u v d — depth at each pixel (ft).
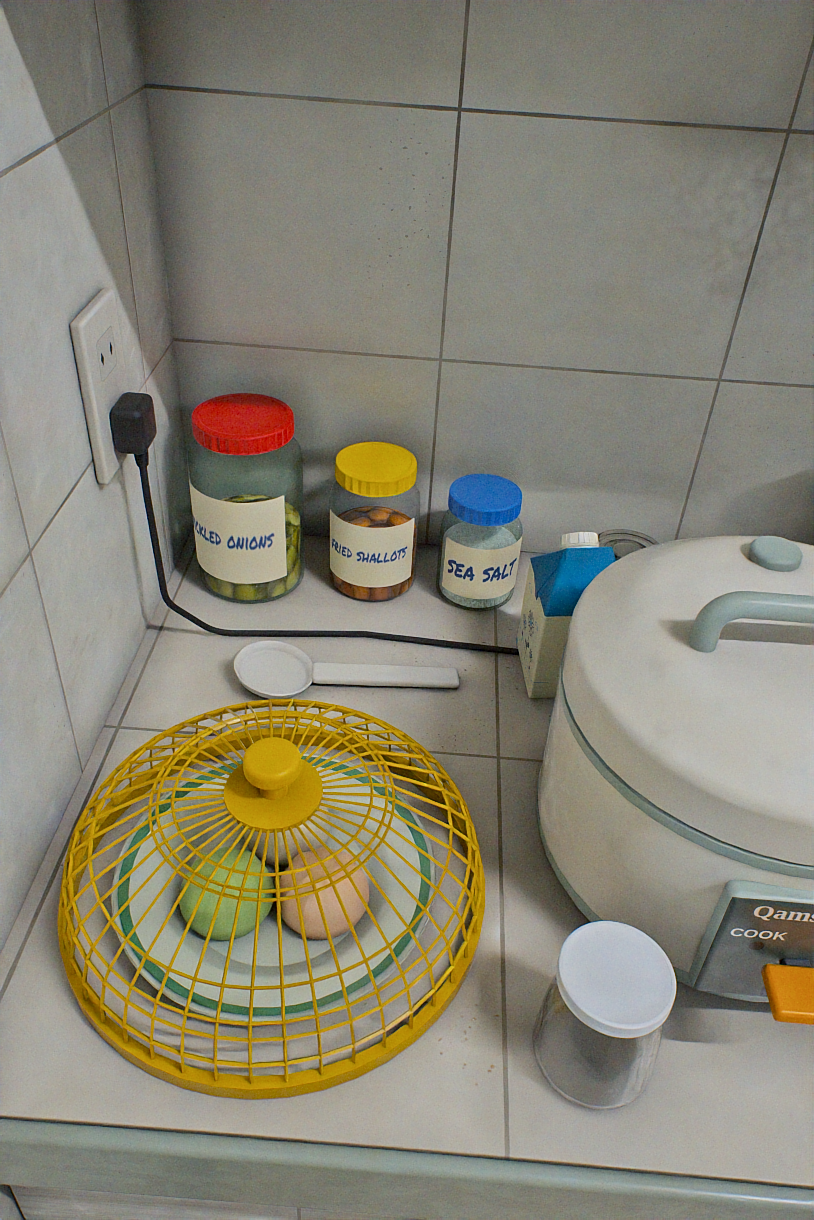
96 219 2.113
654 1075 1.788
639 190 2.457
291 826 1.808
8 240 1.705
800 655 1.690
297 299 2.684
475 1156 1.667
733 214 2.480
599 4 2.219
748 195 2.451
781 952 1.682
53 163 1.870
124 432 2.205
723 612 1.637
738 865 1.622
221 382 2.853
